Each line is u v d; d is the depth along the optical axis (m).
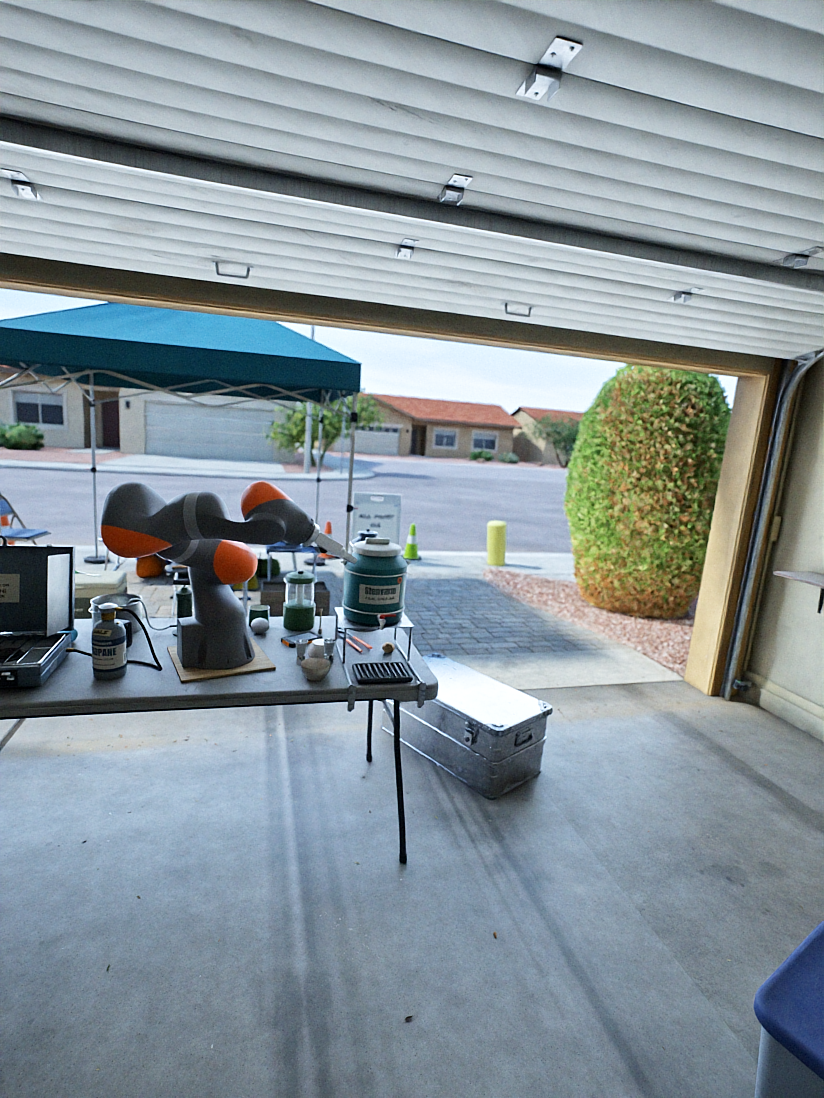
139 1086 1.353
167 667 1.923
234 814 2.294
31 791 2.342
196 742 2.790
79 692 1.704
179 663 1.938
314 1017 1.528
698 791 2.687
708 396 5.049
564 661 4.212
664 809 2.532
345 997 1.586
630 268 2.145
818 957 1.318
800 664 3.447
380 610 2.042
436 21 0.963
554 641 4.631
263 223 1.938
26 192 1.791
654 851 2.259
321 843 2.170
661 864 2.191
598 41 0.988
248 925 1.789
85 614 4.131
